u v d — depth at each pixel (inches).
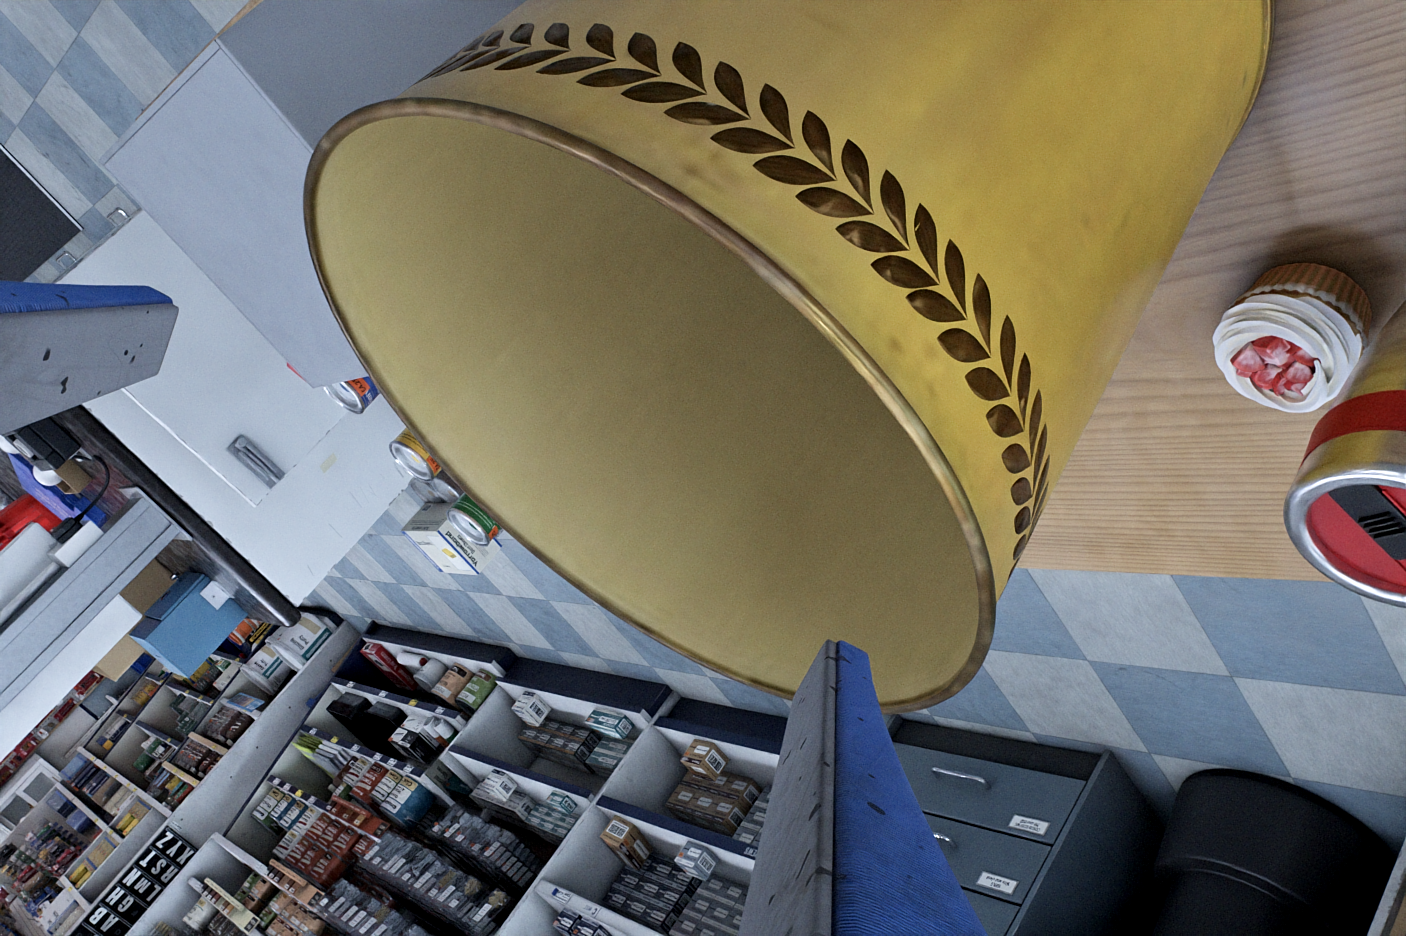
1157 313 26.66
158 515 91.59
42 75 132.74
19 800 342.16
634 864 151.48
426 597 199.43
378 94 25.49
